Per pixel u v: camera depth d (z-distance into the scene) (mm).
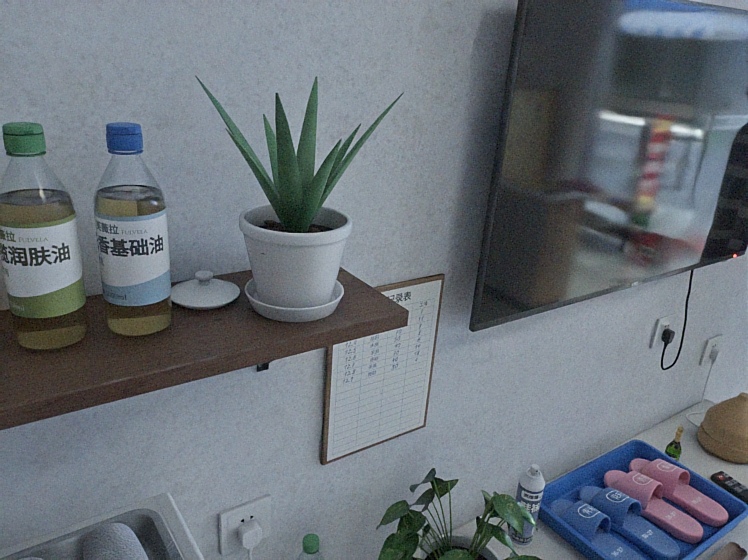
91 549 638
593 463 1517
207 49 682
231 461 918
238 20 690
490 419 1280
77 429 757
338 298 700
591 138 1026
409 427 1119
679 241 1332
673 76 1097
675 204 1265
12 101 595
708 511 1420
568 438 1510
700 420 1822
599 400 1532
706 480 1489
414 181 925
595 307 1359
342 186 853
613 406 1589
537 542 1329
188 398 834
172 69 668
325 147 814
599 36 946
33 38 586
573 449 1547
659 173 1187
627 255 1229
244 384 880
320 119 795
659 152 1160
